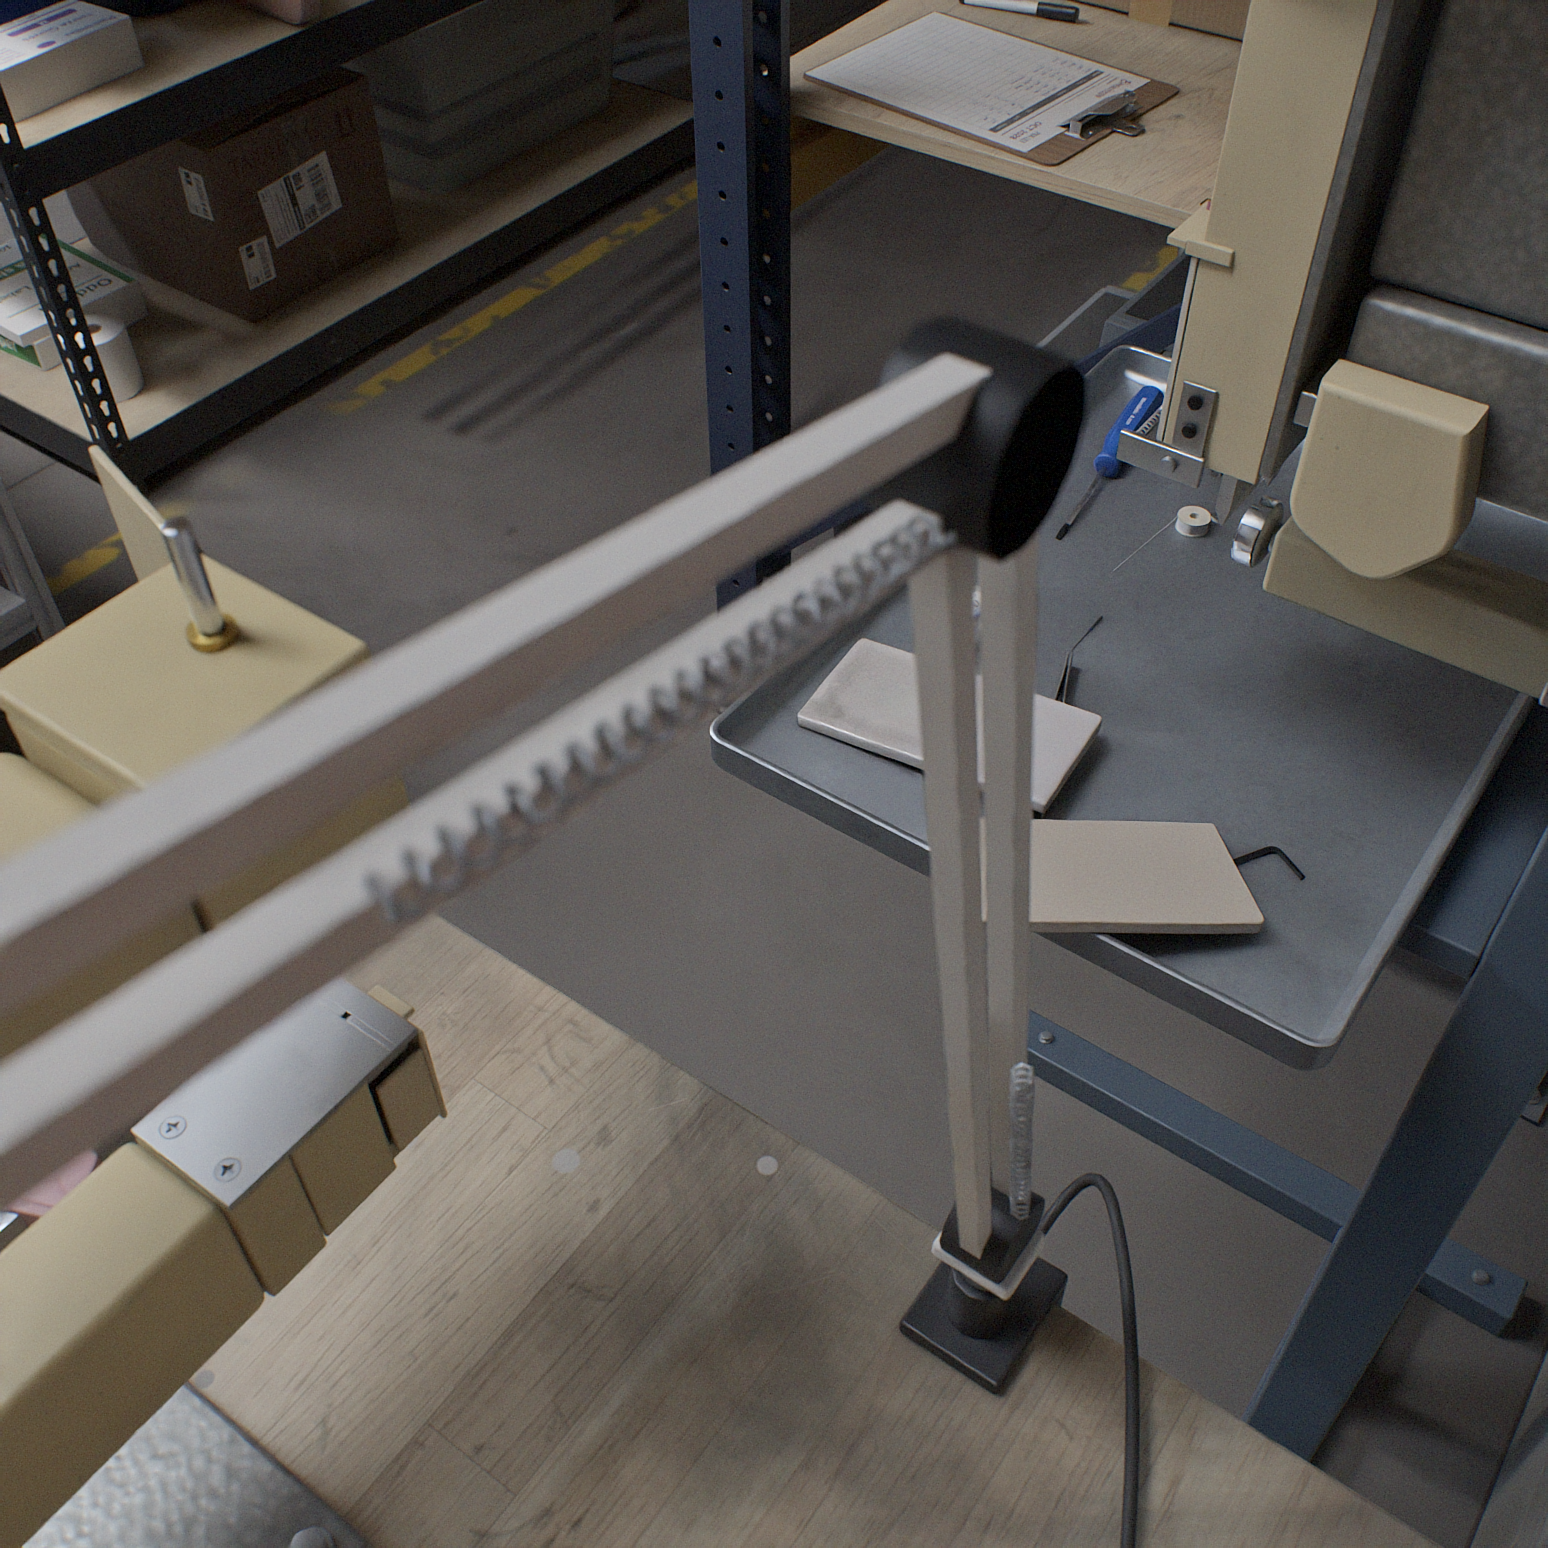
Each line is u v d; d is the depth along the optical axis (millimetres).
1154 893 758
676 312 2905
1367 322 663
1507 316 641
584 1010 715
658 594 190
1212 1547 554
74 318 2509
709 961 1871
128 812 143
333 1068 517
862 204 3191
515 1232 639
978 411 239
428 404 2701
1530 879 718
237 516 2485
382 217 2828
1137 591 950
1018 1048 456
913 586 270
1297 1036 702
